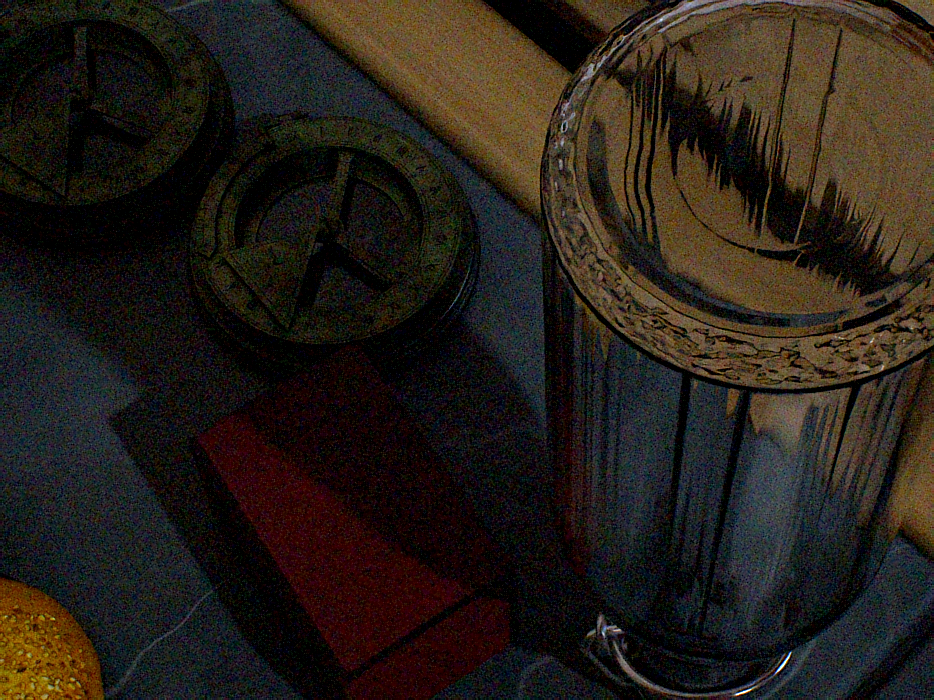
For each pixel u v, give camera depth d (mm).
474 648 523
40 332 586
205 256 575
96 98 602
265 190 594
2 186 588
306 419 514
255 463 509
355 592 493
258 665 539
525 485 560
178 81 602
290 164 598
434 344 578
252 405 516
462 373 576
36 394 577
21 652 508
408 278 571
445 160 608
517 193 606
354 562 497
